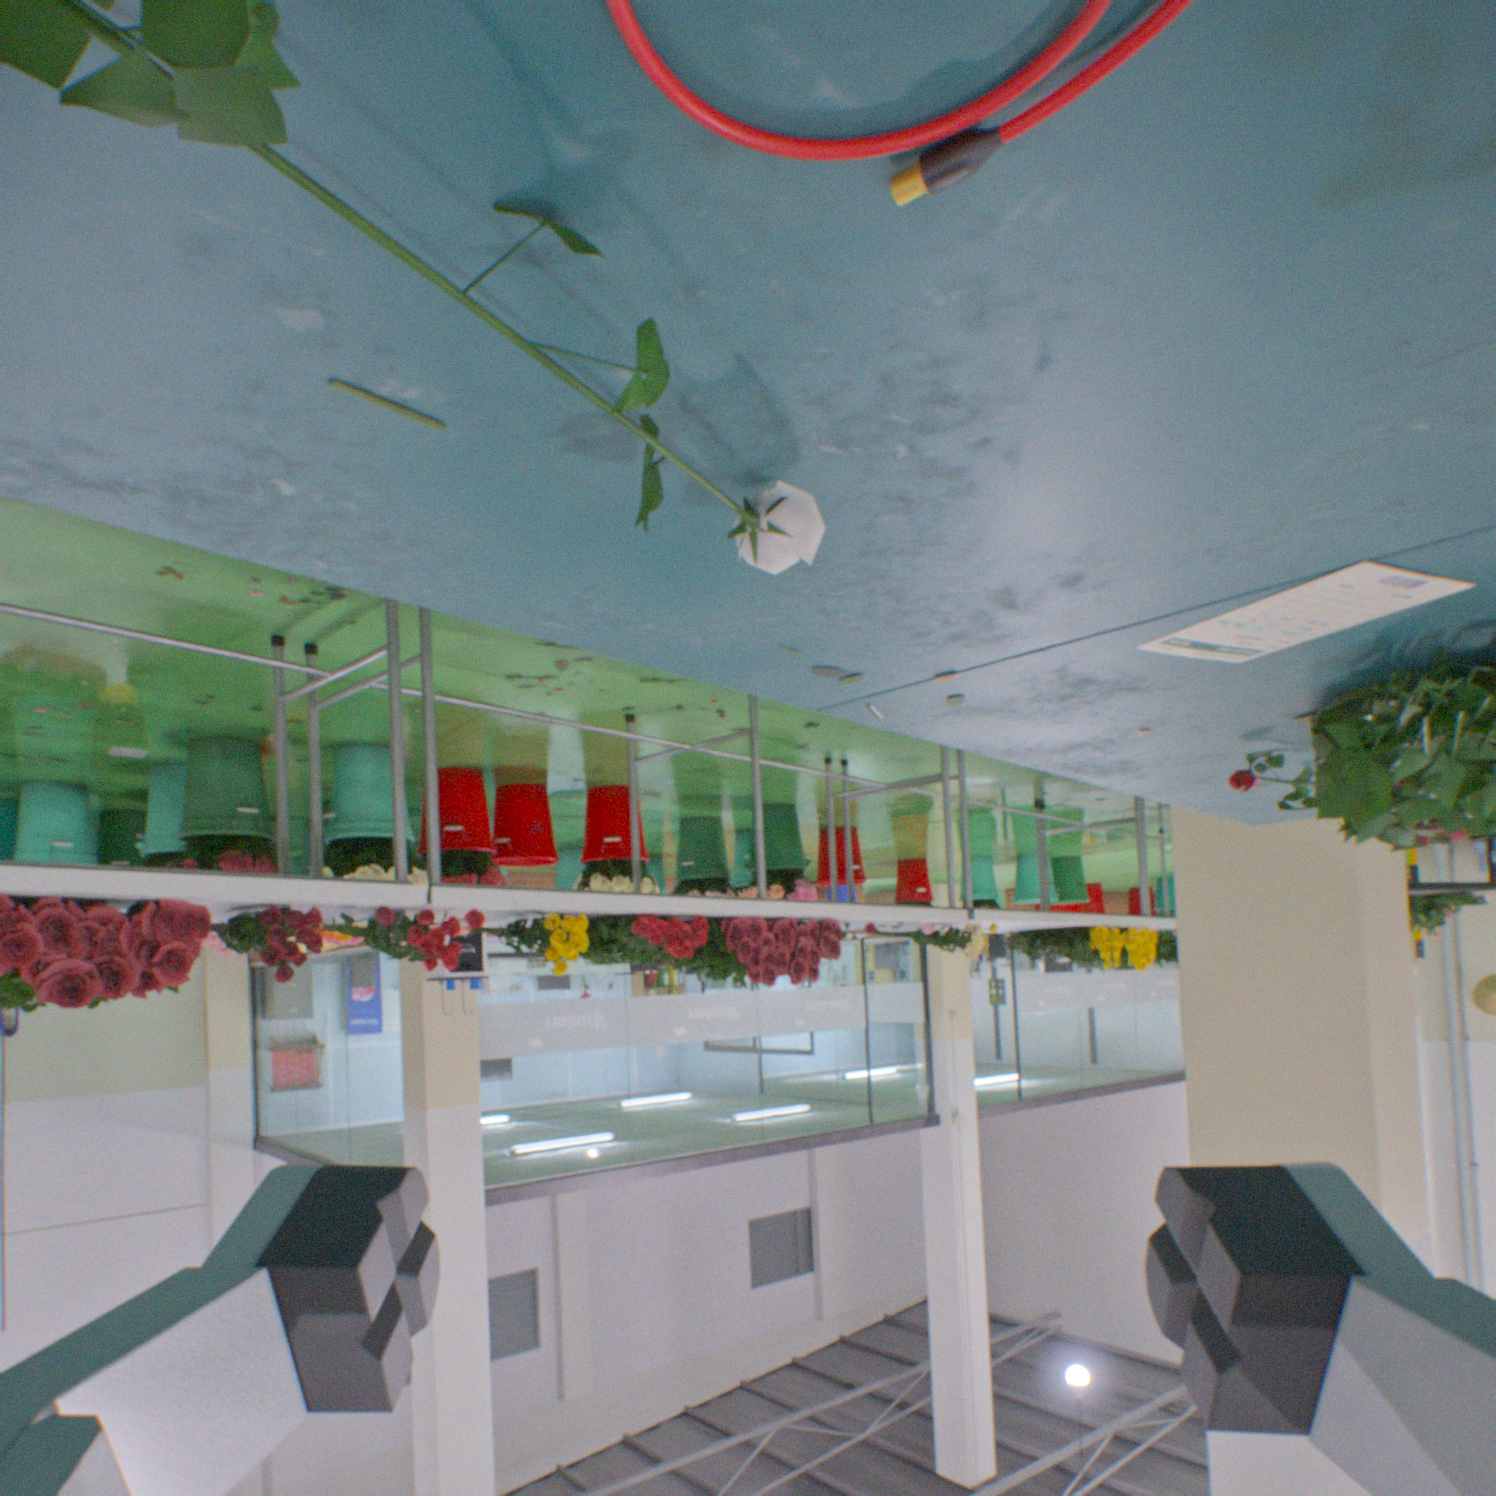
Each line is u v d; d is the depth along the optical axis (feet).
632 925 10.534
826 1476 46.318
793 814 20.904
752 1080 50.927
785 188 1.276
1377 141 1.242
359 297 1.443
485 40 1.062
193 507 2.032
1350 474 2.097
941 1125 40.734
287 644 10.263
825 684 3.433
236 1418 0.295
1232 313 1.559
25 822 15.912
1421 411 1.865
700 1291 55.869
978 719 4.000
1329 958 11.588
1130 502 2.180
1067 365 1.675
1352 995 11.404
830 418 1.803
